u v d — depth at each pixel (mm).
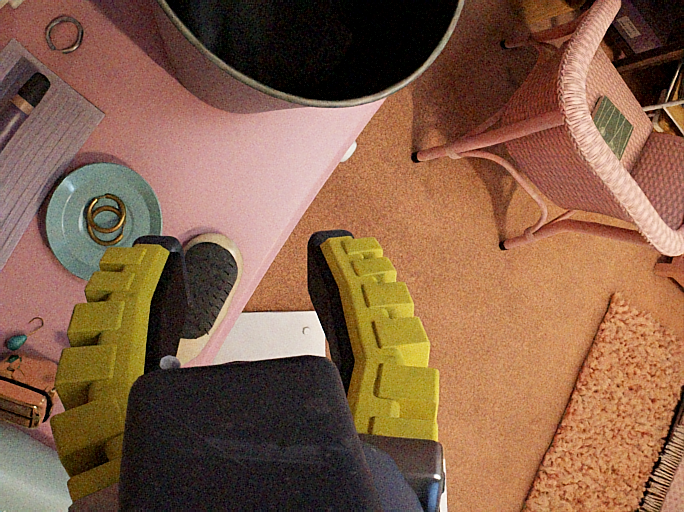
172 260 97
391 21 348
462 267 1449
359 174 1247
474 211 1496
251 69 364
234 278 393
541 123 976
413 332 102
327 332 114
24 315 266
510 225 1587
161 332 78
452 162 1454
